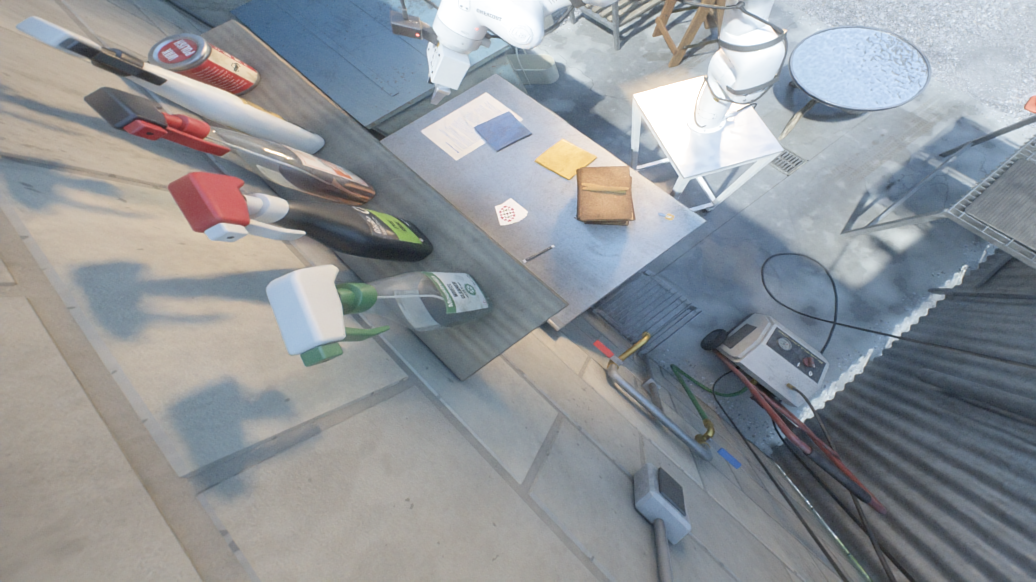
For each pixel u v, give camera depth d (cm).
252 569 16.7
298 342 20.1
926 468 99.6
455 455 31.4
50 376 17.6
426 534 23.6
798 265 175.9
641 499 43.8
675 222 95.4
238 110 41.2
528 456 38.3
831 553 88.5
